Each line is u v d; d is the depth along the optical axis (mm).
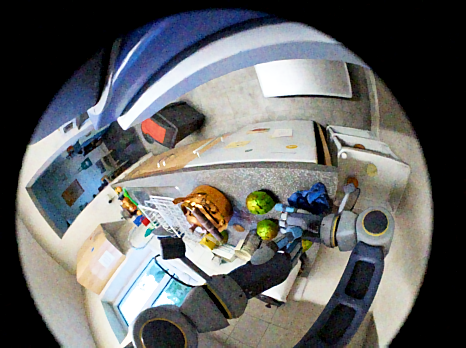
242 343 485
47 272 561
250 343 475
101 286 977
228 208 489
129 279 1218
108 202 1568
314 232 227
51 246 824
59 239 954
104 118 86
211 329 111
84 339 426
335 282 535
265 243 583
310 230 233
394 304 164
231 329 556
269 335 478
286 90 573
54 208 1753
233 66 62
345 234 162
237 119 1062
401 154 219
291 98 705
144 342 80
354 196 503
